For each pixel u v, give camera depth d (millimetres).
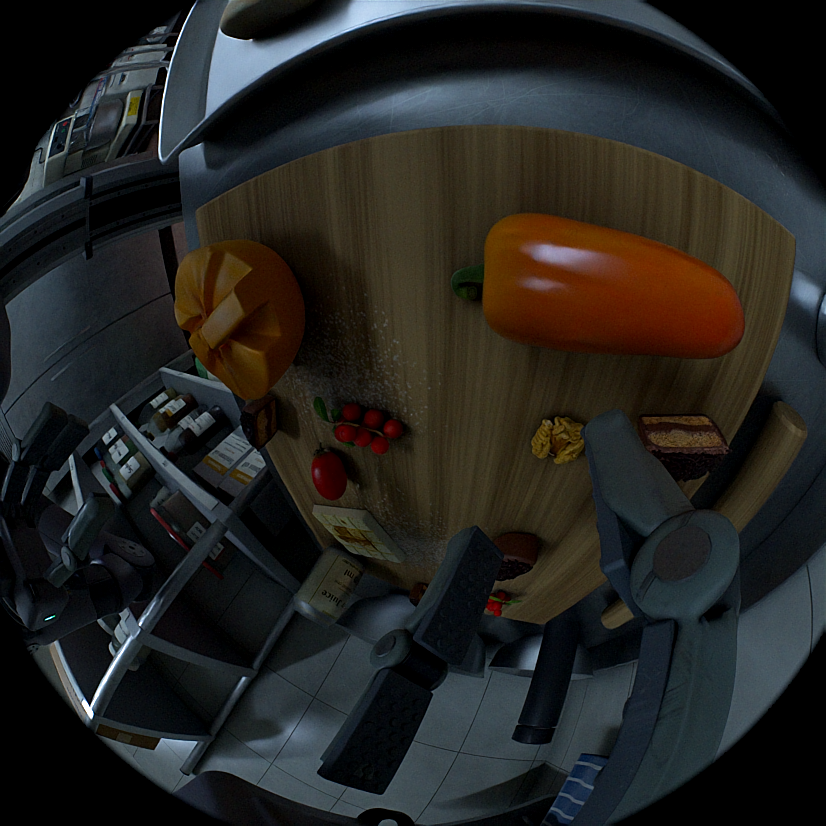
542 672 285
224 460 736
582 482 153
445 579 77
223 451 766
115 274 939
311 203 115
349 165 98
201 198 154
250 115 102
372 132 102
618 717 189
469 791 190
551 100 66
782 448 68
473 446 168
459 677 504
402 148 88
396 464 206
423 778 241
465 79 71
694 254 67
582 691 360
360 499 259
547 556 210
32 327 413
